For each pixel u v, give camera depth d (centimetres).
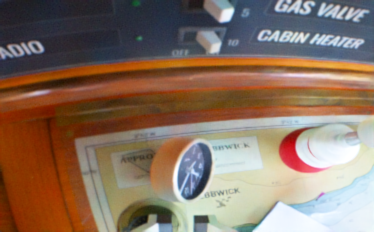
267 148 38.5
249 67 18.5
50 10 8.0
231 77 18.6
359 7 12.3
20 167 27.4
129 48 12.9
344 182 43.7
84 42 11.1
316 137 29.6
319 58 18.4
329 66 20.5
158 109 32.4
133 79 16.0
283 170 39.8
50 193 29.3
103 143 30.8
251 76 19.1
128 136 31.8
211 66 17.6
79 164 30.2
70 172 29.9
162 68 16.5
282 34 14.5
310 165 34.2
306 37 15.2
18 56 10.3
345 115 42.0
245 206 38.7
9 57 10.0
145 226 16.5
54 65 12.3
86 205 31.2
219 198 37.2
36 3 7.2
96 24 10.0
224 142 36.3
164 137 33.4
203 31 12.8
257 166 38.4
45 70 12.4
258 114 37.3
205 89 34.1
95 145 30.5
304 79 21.0
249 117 36.9
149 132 32.6
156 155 26.5
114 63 14.1
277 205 39.2
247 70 18.5
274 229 39.5
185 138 28.3
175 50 14.3
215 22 12.2
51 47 10.6
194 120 34.4
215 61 17.1
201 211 36.6
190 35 13.0
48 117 27.8
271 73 19.3
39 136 27.6
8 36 8.5
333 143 29.6
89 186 31.0
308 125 40.1
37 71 12.2
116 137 31.2
